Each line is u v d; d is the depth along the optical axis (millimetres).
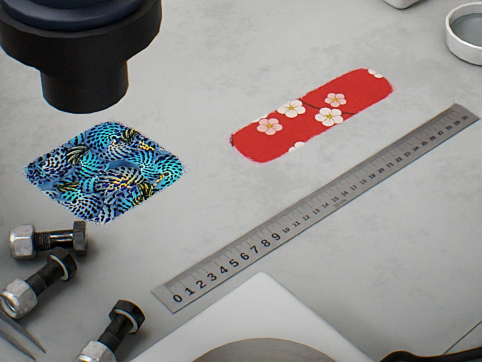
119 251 826
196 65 1010
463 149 929
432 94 986
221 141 927
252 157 912
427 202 877
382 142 933
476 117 961
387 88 990
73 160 903
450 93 988
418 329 776
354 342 765
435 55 1033
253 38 1045
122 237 837
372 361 684
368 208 870
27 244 804
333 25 1066
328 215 862
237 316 707
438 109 970
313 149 923
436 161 916
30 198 867
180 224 850
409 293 802
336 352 687
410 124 952
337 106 968
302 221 855
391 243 840
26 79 986
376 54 1031
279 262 822
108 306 784
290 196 878
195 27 1057
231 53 1026
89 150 913
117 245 830
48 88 513
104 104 516
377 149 925
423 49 1040
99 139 924
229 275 809
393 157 917
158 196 873
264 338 678
